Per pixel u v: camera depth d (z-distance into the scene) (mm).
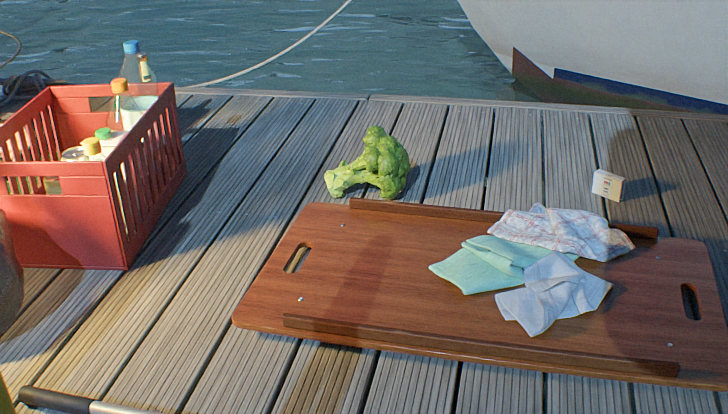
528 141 1764
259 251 1366
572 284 1131
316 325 1089
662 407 970
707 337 1042
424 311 1133
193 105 2055
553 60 3371
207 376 1065
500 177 1600
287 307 1153
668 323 1078
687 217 1421
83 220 1272
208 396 1027
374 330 1065
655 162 1645
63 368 1082
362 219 1389
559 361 1006
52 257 1317
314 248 1304
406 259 1264
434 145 1760
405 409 996
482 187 1564
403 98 2043
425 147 1752
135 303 1230
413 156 1709
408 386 1036
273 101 2060
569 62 3317
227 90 2153
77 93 1584
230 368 1080
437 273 1217
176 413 1001
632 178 1579
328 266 1252
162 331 1161
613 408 976
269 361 1092
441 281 1202
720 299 1178
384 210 1407
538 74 3519
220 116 1973
